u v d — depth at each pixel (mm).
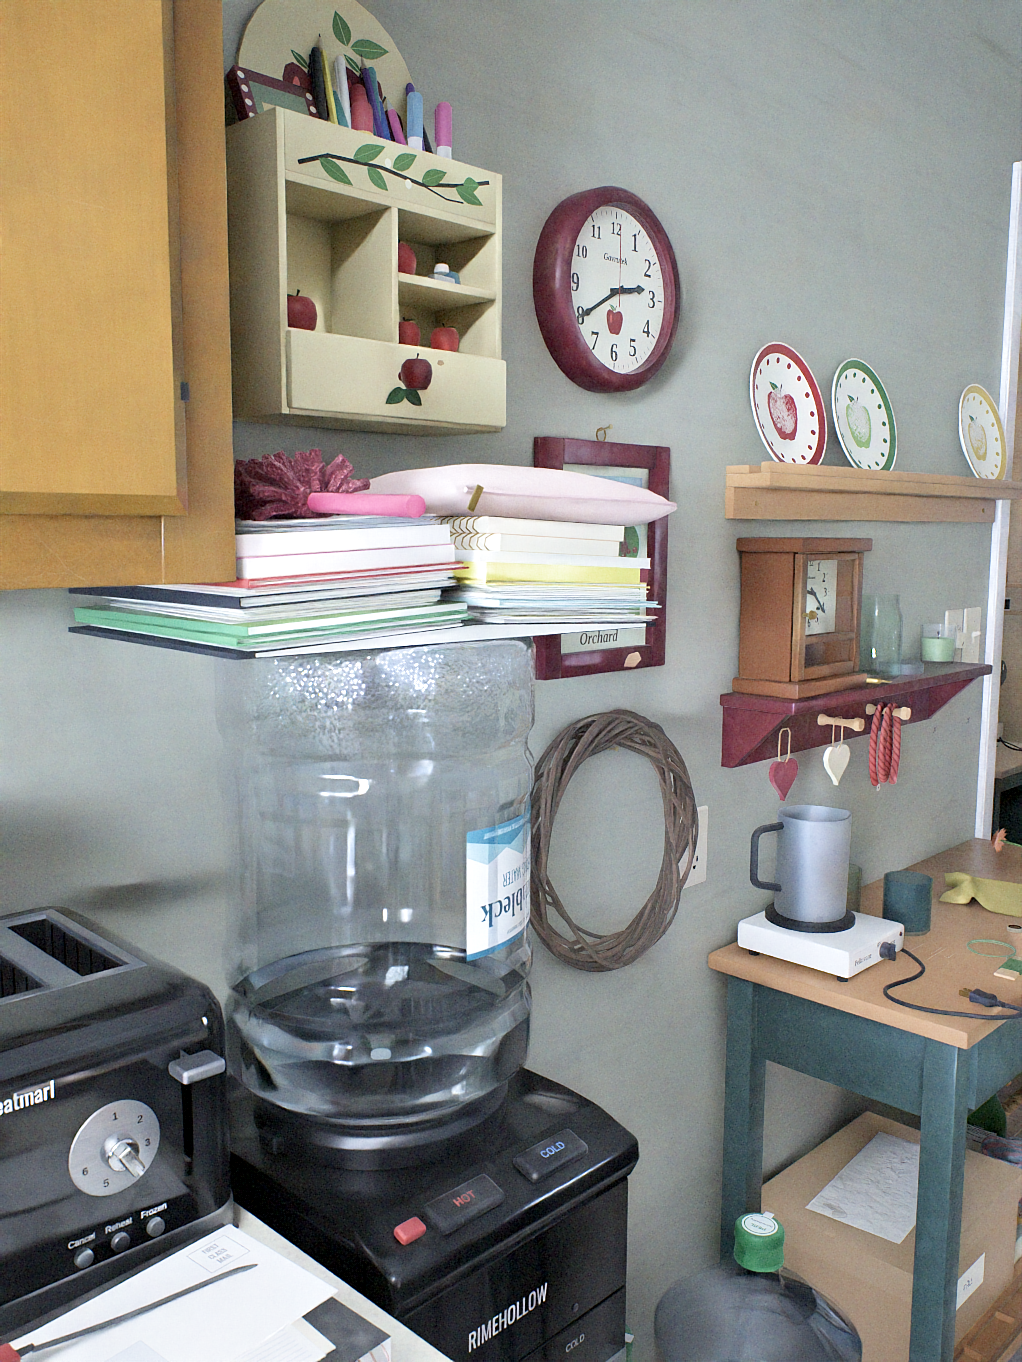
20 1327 678
